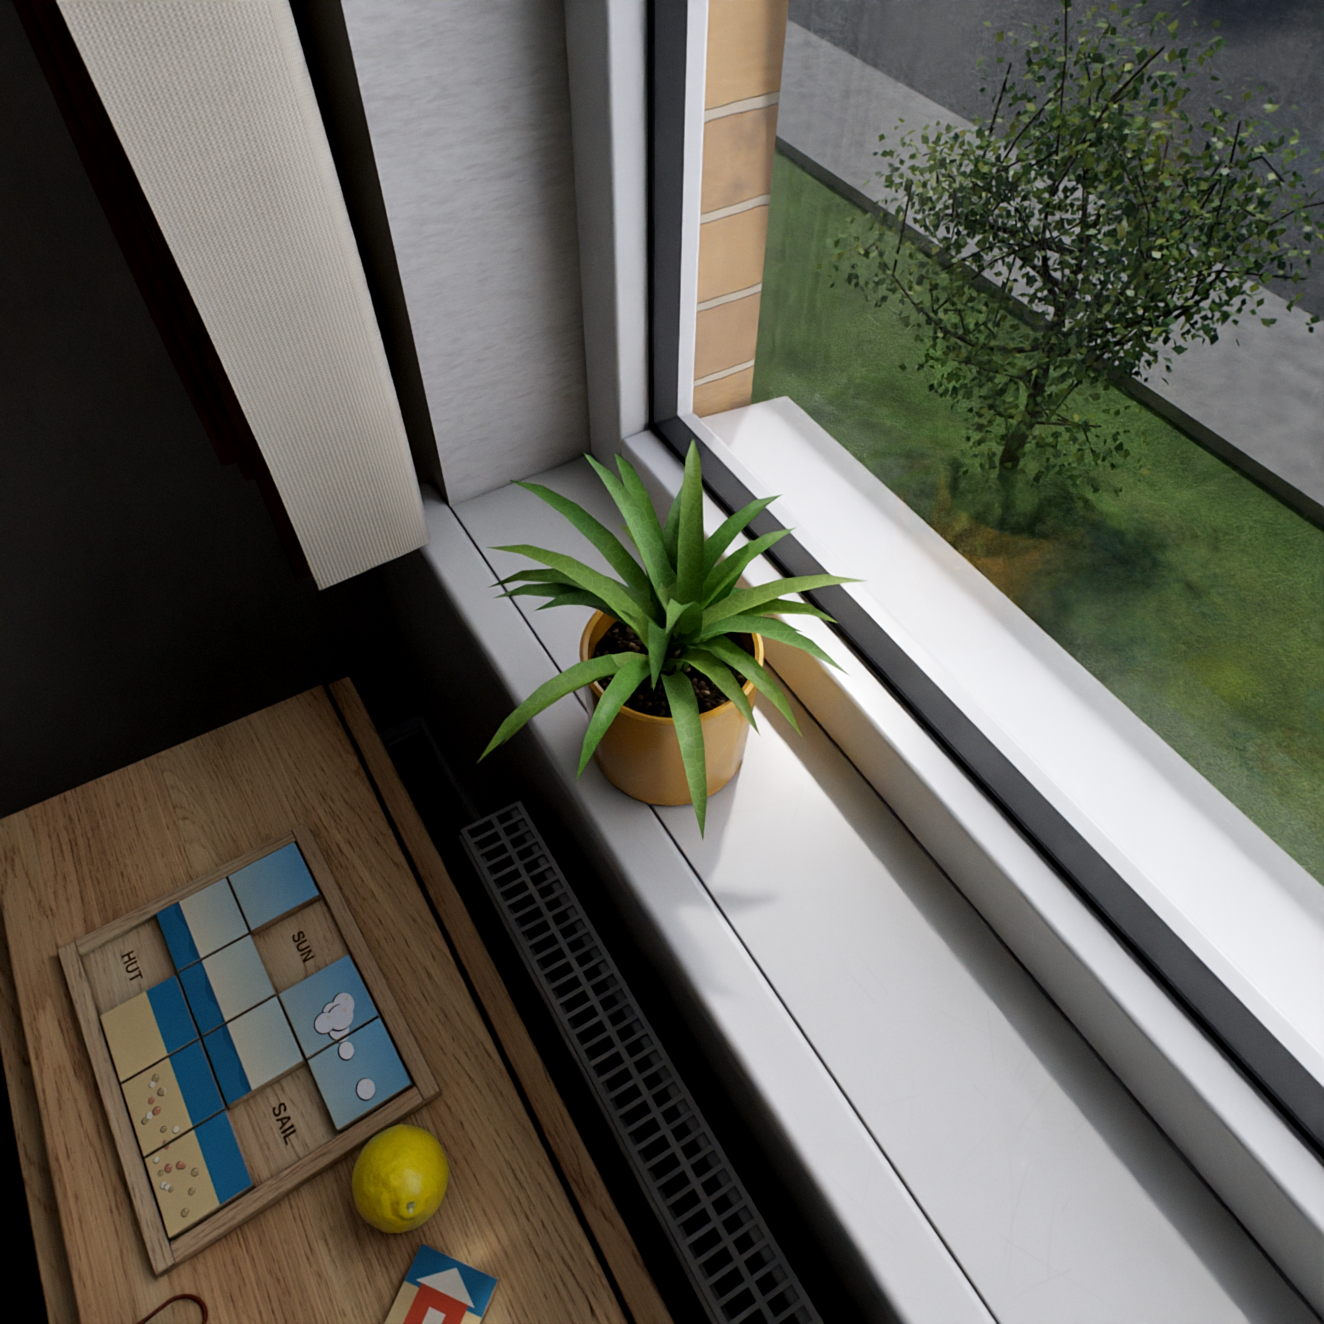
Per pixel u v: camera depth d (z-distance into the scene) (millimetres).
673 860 610
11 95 843
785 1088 526
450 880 824
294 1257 649
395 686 1626
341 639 1488
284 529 702
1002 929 572
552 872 872
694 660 537
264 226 536
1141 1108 544
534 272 703
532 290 712
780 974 565
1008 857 553
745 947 579
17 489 1076
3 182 882
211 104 484
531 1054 736
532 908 847
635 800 636
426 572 1059
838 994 558
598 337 737
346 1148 681
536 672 701
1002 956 573
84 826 848
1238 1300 468
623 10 553
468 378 735
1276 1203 456
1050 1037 544
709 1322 673
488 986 768
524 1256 651
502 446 797
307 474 656
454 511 805
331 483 672
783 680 729
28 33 568
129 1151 678
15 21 812
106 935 775
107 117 482
